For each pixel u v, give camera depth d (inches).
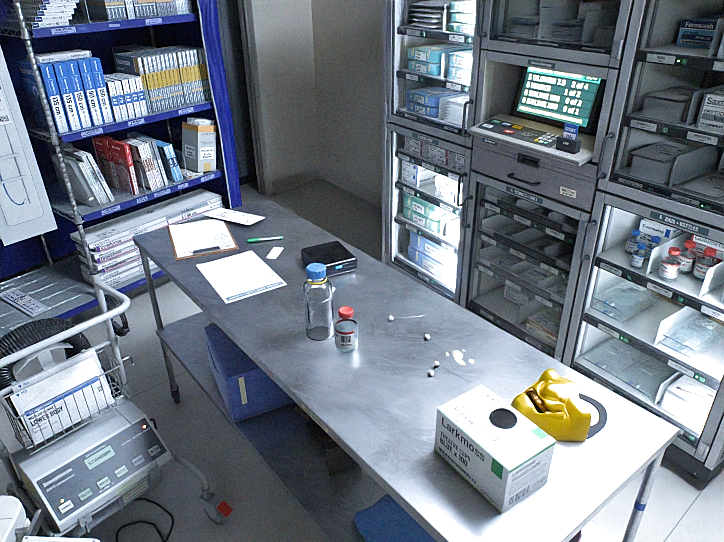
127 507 84.47
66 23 102.33
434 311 67.39
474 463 43.98
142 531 80.87
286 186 198.74
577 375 56.75
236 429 75.73
